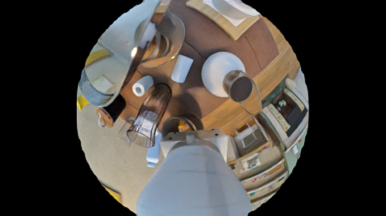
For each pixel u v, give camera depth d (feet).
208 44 0.620
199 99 1.044
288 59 1.712
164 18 0.363
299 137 1.117
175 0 0.235
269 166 2.793
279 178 1.282
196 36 0.565
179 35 0.502
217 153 0.220
